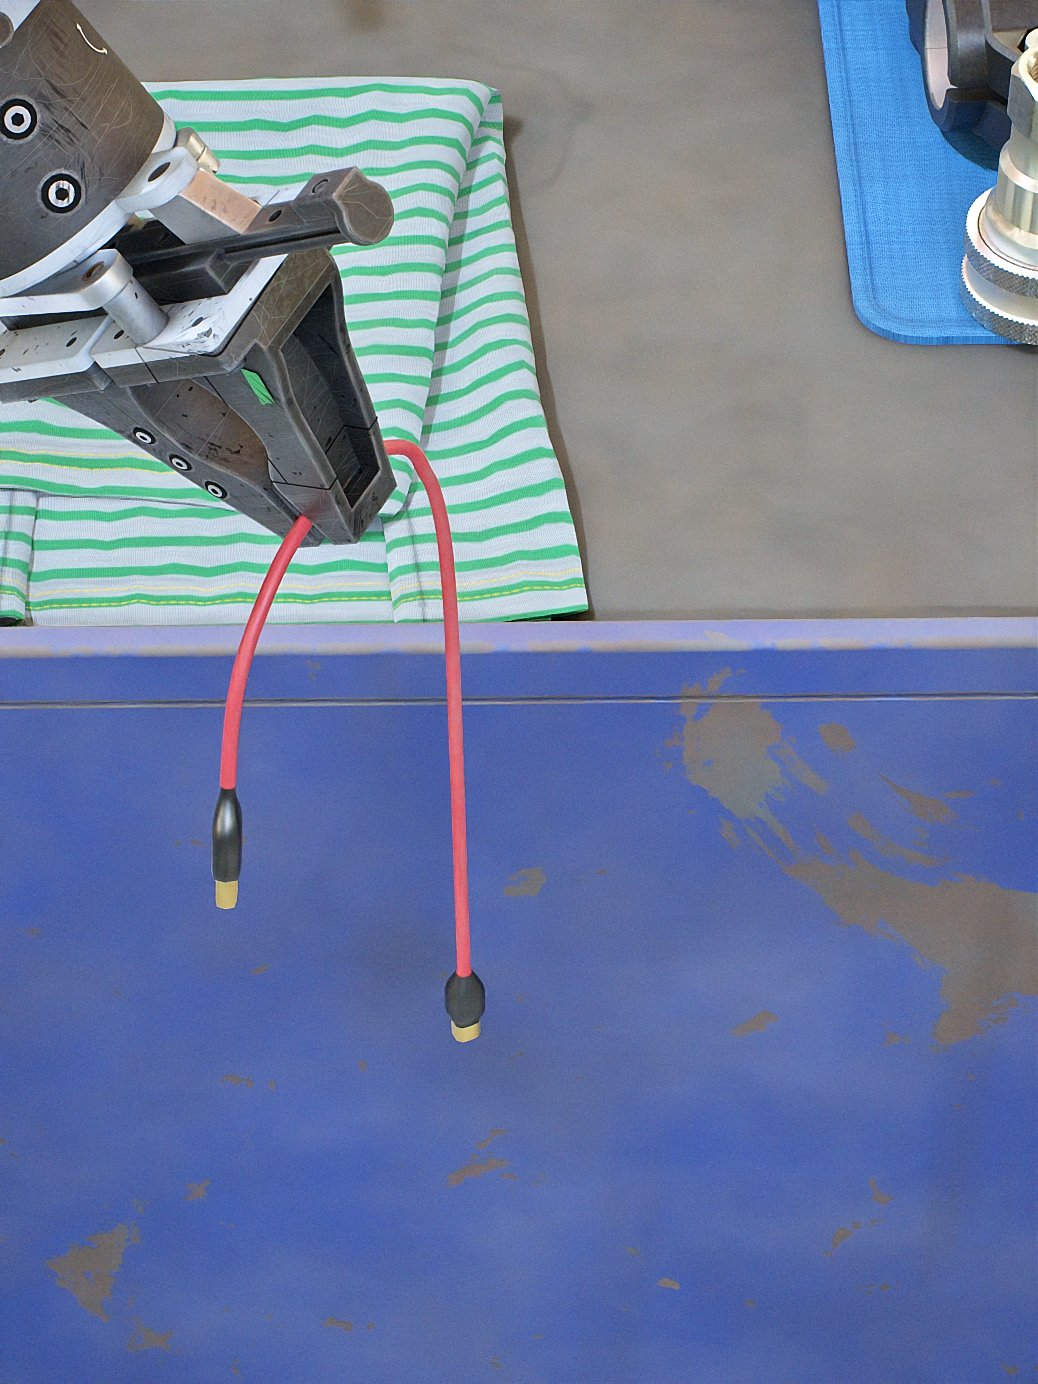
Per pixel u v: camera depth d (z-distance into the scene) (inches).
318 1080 43.56
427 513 40.57
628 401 42.27
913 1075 43.50
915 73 46.80
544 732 39.14
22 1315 47.15
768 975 42.13
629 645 38.23
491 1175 44.95
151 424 30.53
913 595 39.78
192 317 28.35
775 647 38.22
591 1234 45.85
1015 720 39.01
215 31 47.95
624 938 41.64
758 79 46.98
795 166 45.59
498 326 42.53
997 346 42.92
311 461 29.64
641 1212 45.51
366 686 38.62
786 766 39.54
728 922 41.44
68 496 41.03
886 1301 46.93
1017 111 41.22
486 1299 46.89
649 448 41.65
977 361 42.72
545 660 38.34
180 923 41.45
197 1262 46.29
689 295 43.71
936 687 38.64
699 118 46.37
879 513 40.77
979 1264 46.34
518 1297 46.86
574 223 44.78
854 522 40.67
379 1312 47.10
